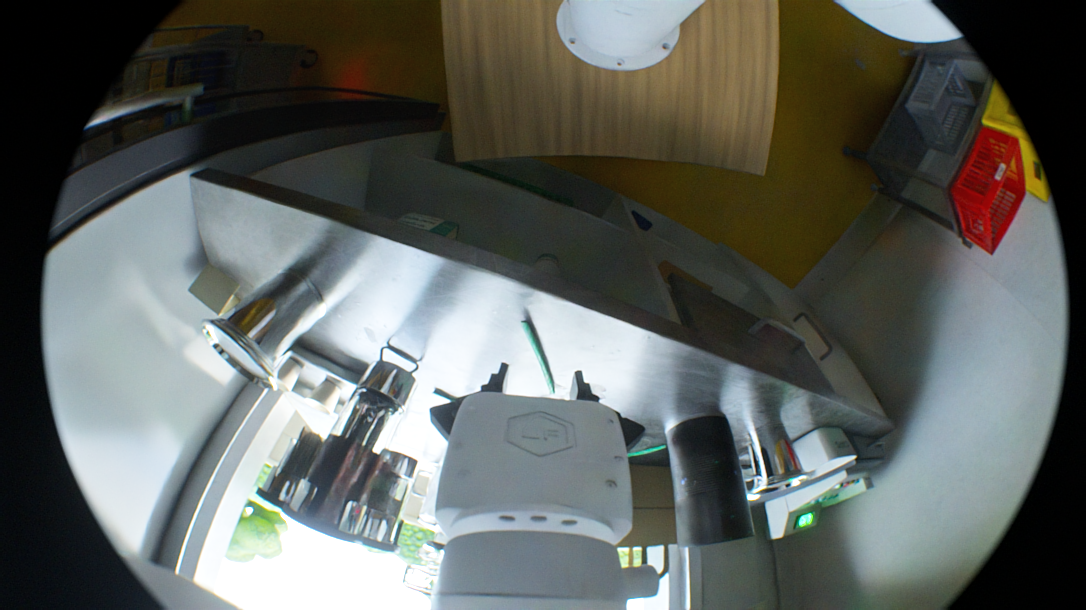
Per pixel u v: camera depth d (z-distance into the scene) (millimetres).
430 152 825
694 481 294
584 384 232
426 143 759
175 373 206
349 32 540
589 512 95
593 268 720
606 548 81
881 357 693
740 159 269
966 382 302
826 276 1065
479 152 297
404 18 543
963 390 306
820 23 346
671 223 1000
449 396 375
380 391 220
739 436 426
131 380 111
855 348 829
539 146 290
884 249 760
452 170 565
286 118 269
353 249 223
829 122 656
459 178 578
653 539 395
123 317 99
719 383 315
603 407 183
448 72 225
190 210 180
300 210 194
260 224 202
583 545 77
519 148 293
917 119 356
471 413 160
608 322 259
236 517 278
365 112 456
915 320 574
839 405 359
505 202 615
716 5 137
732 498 255
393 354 324
